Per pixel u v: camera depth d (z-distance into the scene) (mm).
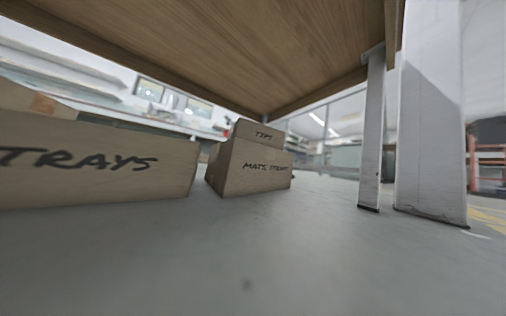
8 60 1101
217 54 416
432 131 289
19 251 88
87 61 1454
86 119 1463
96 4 307
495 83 1433
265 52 389
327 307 73
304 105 590
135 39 392
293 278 90
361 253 127
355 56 371
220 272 89
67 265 82
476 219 308
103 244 103
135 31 366
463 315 77
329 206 285
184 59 452
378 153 294
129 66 444
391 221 230
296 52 378
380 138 297
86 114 1402
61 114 276
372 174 295
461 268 120
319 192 453
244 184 301
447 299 87
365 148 318
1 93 182
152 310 63
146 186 207
